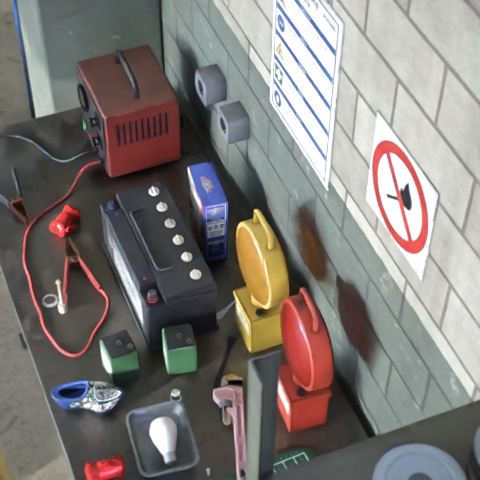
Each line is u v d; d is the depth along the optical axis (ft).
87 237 9.290
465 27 5.273
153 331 8.362
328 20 6.753
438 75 5.658
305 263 8.499
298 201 8.249
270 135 8.432
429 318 6.607
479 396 6.260
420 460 4.011
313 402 7.851
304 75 7.385
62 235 9.240
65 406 8.072
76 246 9.223
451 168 5.808
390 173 6.523
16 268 9.062
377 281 7.219
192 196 9.002
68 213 9.284
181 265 8.348
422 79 5.836
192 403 8.211
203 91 9.264
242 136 8.892
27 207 9.513
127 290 8.763
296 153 7.996
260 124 8.585
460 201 5.817
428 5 5.553
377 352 7.579
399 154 6.333
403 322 7.000
